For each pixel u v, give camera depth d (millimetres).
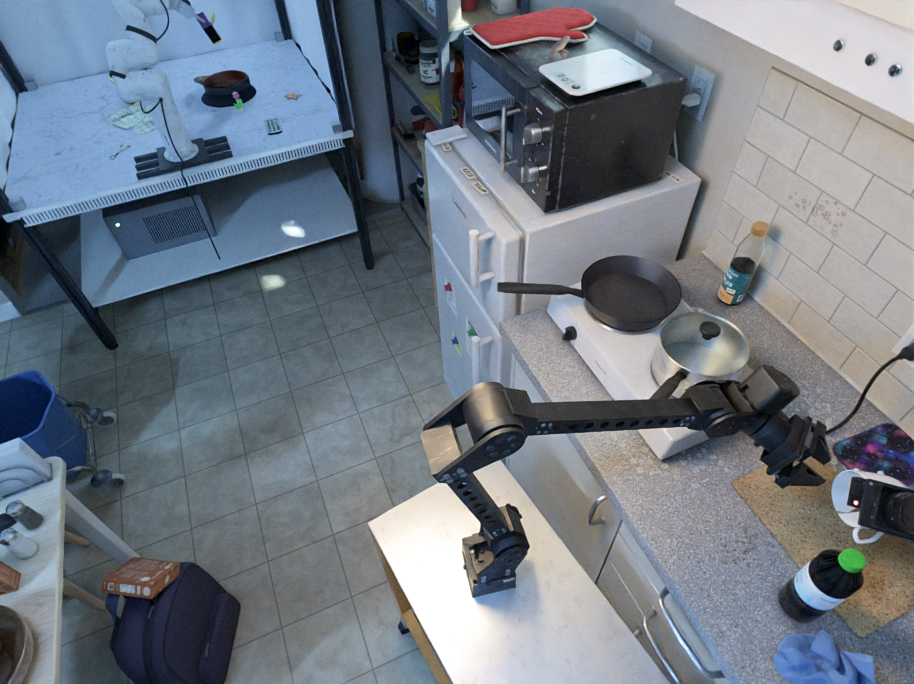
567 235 1363
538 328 1390
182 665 1527
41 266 3034
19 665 1020
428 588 1148
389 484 2130
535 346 1352
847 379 1258
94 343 2653
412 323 2673
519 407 748
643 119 1244
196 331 2683
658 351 1136
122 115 2494
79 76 2797
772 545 1024
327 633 1797
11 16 2537
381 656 1749
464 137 1580
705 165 1459
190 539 2014
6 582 1154
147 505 2105
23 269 3010
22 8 2535
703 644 1045
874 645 914
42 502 1312
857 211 1117
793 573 991
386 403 2375
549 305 1393
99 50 2759
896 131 1008
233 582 1910
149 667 1453
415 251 3018
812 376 1269
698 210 1534
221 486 2147
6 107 2501
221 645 1685
